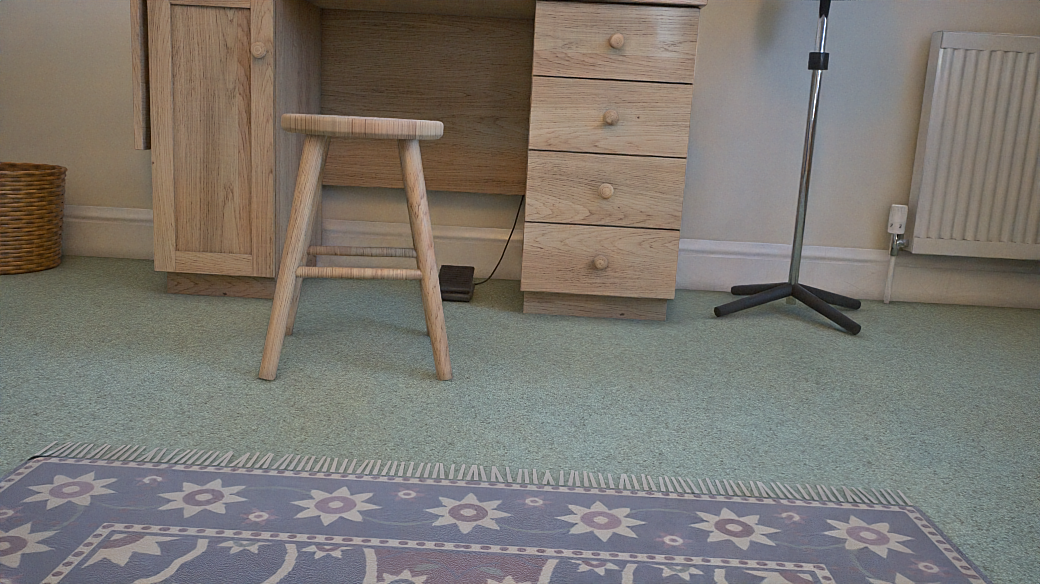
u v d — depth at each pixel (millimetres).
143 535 935
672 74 1952
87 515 973
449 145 2426
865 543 1006
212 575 864
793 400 1545
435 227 2526
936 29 2403
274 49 1969
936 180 2393
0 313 1847
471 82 2393
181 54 1971
